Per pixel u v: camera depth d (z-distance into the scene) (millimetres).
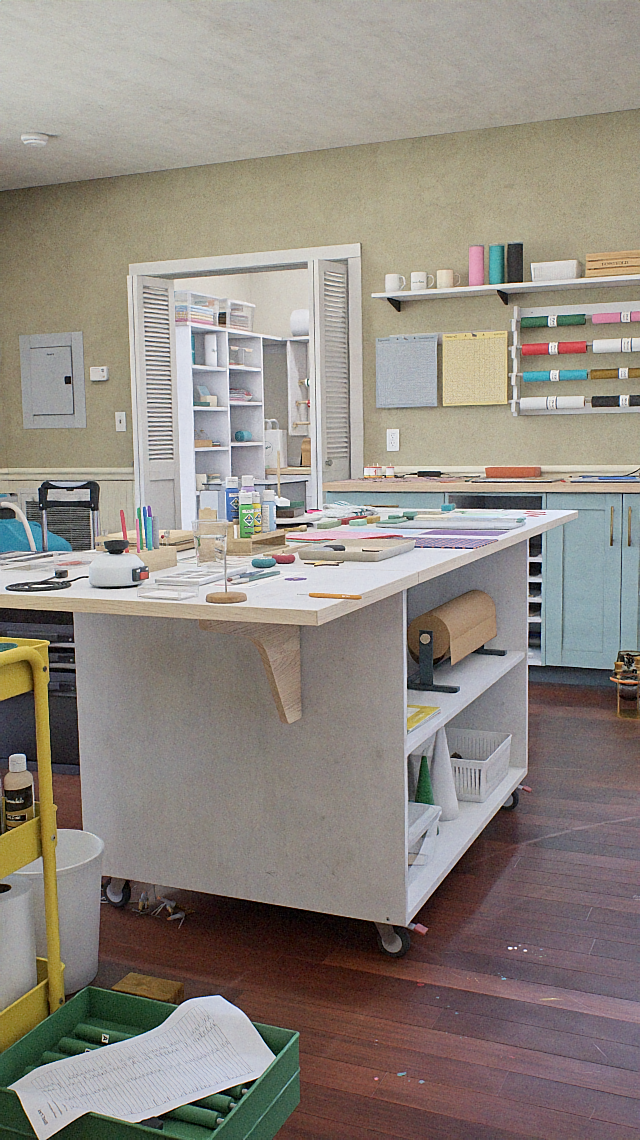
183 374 6428
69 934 2246
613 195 5223
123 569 2005
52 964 1888
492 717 3357
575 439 5426
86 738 2603
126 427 6450
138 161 5959
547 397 5367
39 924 2218
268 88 4740
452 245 5557
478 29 4086
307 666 2348
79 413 6565
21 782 1874
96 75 4529
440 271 5441
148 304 6124
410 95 4874
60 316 6543
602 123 5205
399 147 5607
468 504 5306
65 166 6041
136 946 2482
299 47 4243
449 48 4284
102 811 2609
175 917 2607
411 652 2848
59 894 2219
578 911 2621
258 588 1985
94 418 6532
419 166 5578
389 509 3940
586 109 5137
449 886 2778
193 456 6469
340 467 5862
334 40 4174
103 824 2612
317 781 2371
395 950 2397
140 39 4127
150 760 2537
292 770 2392
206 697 2457
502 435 5569
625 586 4736
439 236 5579
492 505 5572
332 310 5763
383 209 5679
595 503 4746
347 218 5762
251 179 5952
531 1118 1837
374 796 2321
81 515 6643
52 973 1890
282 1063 1700
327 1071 1983
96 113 5061
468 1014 2168
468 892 2740
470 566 3329
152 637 2496
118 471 6475
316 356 5655
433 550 2559
